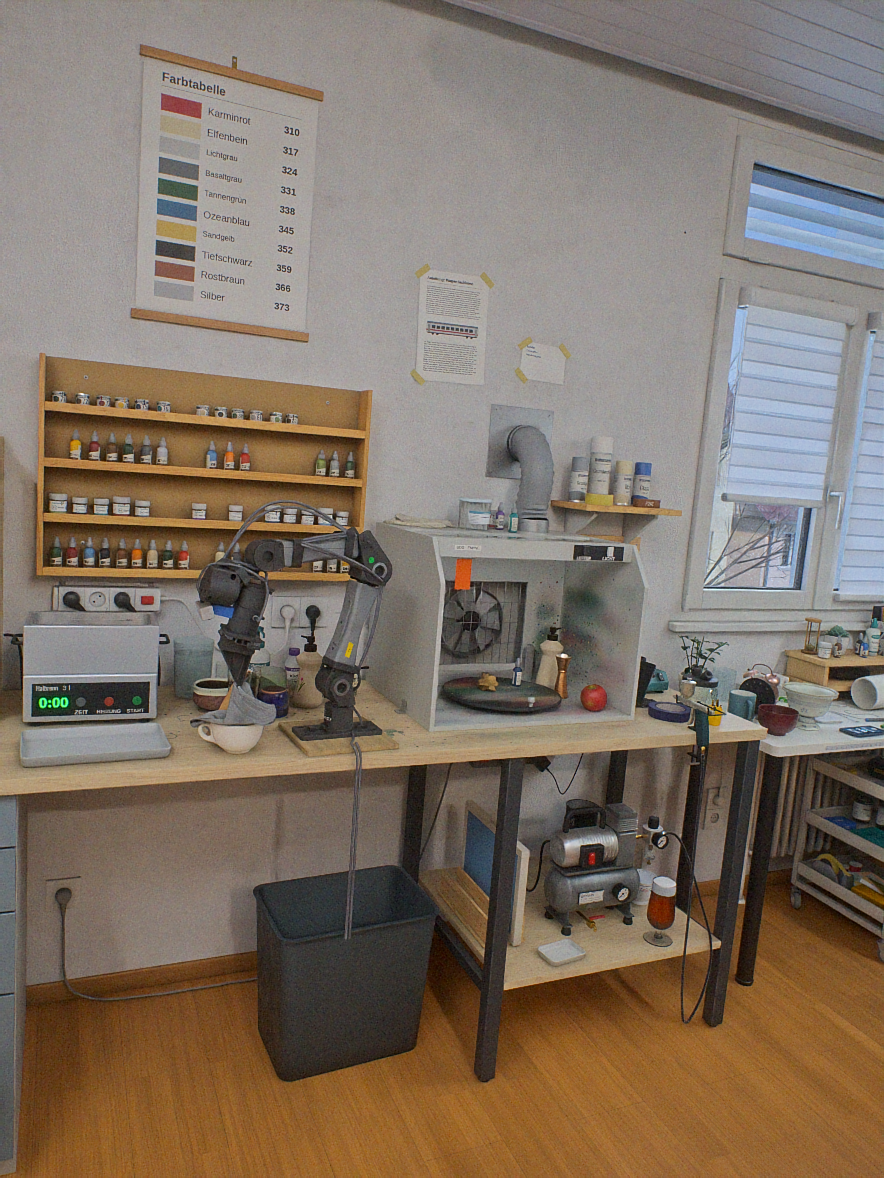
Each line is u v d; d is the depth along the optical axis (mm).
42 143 1963
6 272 1976
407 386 2400
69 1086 1983
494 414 2512
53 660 1819
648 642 2874
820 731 2633
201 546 2240
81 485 2104
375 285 2319
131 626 1866
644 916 2443
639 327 2666
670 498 2816
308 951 1994
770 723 2525
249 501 2271
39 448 1989
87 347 2067
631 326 2654
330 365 2305
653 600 2854
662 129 2588
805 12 2109
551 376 2569
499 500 2570
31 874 2209
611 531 2745
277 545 1741
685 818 2838
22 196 1964
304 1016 2027
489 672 2463
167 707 2045
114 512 2103
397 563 2220
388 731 1992
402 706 2168
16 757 1654
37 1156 1783
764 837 2532
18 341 2007
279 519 2263
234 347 2200
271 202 2176
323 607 2395
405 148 2292
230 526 2189
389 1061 2149
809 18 2135
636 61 2412
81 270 2036
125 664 1874
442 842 2681
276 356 2246
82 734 1790
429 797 2637
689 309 2728
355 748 1794
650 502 2582
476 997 2438
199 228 2119
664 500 2807
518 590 2577
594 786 2880
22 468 2053
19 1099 1882
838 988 2622
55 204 1993
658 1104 2073
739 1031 2376
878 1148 1986
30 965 2245
